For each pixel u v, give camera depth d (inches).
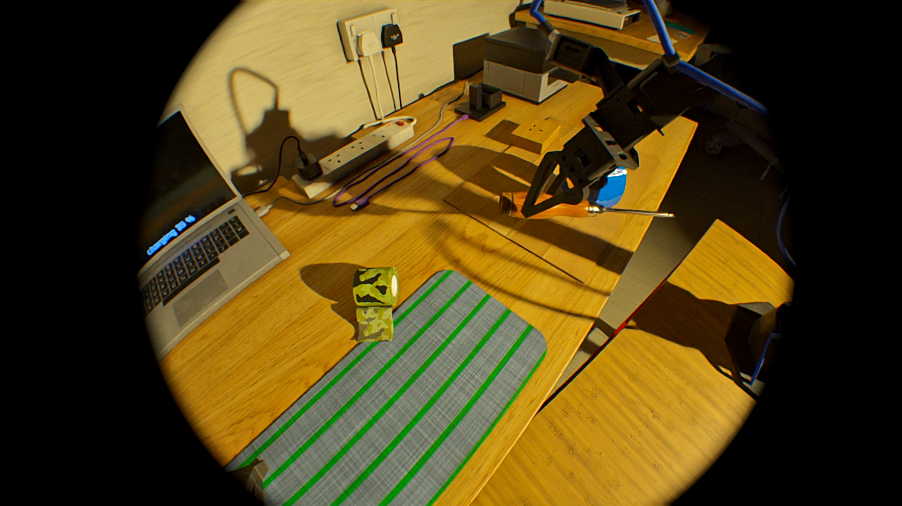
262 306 16.69
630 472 13.23
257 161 23.78
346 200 22.43
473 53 37.30
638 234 19.44
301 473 11.23
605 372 16.68
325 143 28.18
